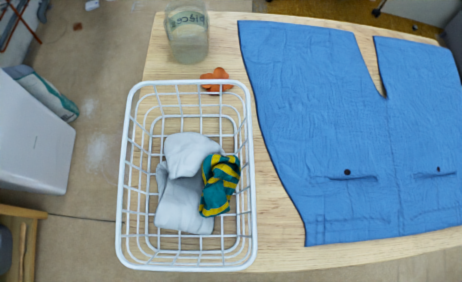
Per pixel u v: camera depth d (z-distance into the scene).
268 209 0.353
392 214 0.346
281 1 1.460
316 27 0.456
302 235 0.342
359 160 0.367
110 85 1.239
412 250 0.334
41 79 0.857
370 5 1.507
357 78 0.424
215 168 0.309
